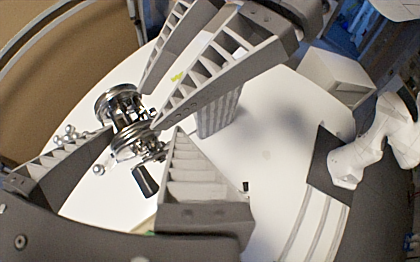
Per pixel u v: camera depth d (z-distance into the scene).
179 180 0.090
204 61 0.103
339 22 4.889
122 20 0.811
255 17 0.078
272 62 0.093
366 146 0.358
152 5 1.835
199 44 0.832
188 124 0.587
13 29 0.186
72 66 0.669
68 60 0.619
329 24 2.687
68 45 0.563
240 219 0.056
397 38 1.398
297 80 0.787
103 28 0.720
